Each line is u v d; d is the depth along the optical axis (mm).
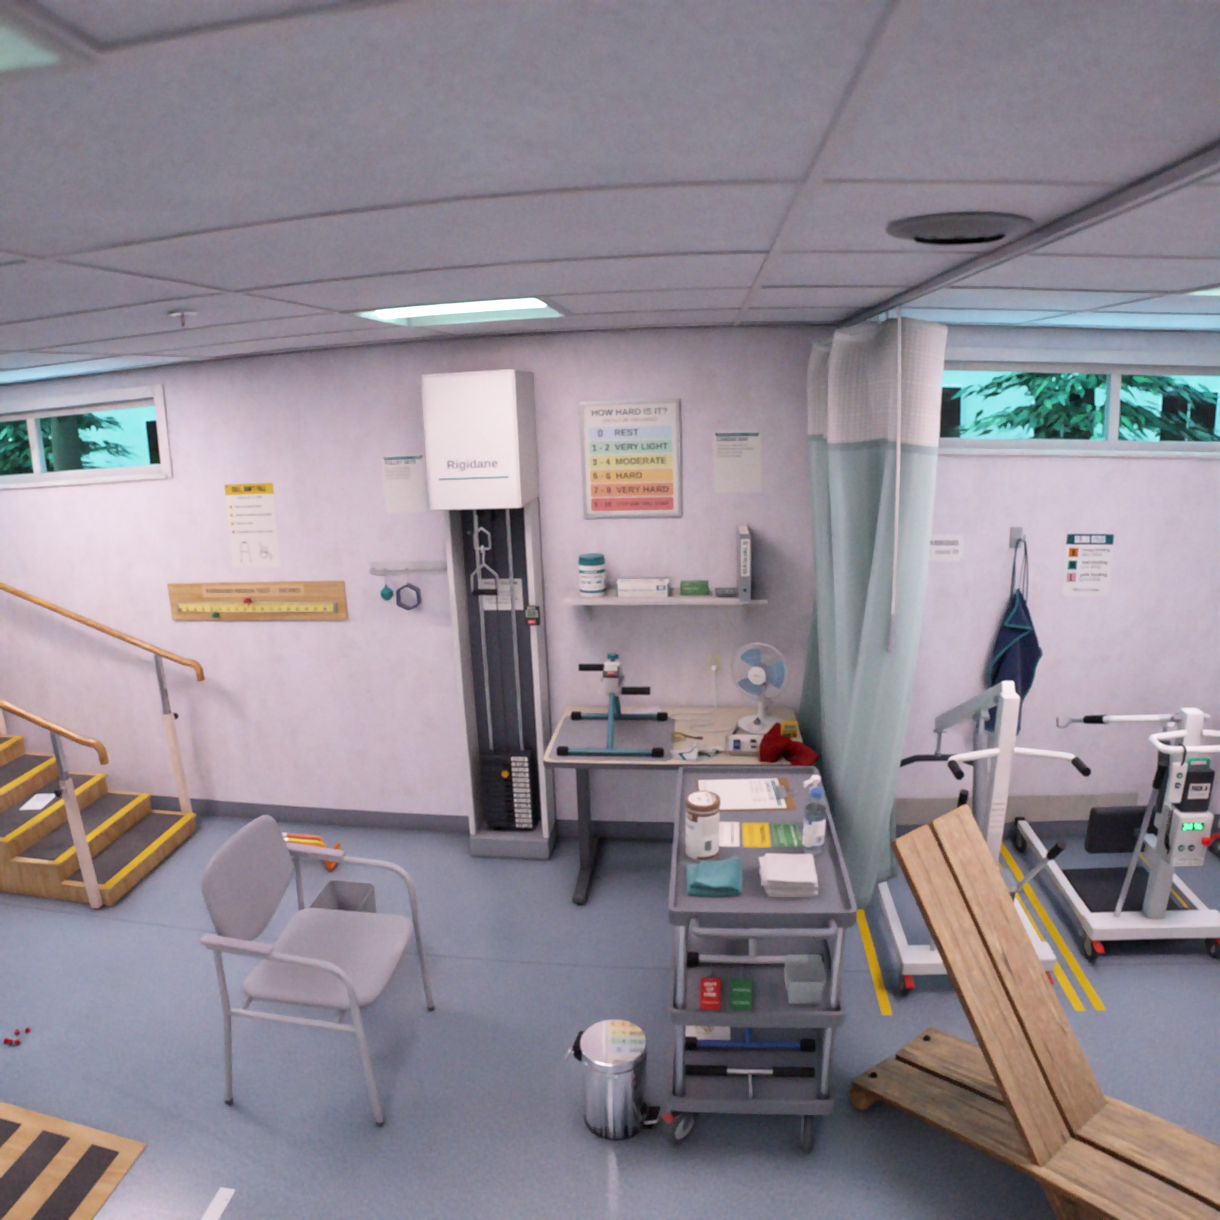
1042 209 1175
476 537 3824
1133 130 789
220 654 4304
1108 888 3309
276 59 599
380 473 3953
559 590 3980
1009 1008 2121
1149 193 954
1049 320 3075
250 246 1330
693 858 2416
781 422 3663
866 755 2807
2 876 3715
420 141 847
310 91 674
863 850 2905
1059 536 3612
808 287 2209
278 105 699
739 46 620
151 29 529
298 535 4083
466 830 4358
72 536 4259
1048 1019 2144
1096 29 565
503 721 4148
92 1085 2589
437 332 3341
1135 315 2741
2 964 3207
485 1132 2440
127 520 4191
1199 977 2857
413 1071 2702
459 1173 2286
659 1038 2835
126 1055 2732
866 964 3153
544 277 1958
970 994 2086
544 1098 2577
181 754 4495
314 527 4062
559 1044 2826
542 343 3712
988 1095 2249
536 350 3722
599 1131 2406
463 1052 2793
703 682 3999
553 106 760
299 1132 2429
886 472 2575
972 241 1405
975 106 741
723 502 3782
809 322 3385
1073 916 3307
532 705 4107
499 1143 2396
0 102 624
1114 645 3693
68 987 3080
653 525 3849
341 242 1373
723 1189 2199
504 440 3438
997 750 2720
